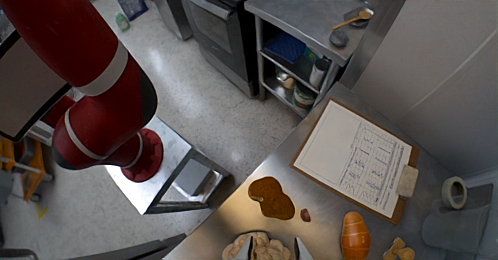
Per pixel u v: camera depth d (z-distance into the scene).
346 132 0.448
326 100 0.498
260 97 1.536
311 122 0.462
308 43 0.649
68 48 0.121
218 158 1.255
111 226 0.874
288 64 0.952
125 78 0.227
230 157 1.266
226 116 1.429
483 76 0.249
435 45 0.305
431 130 0.439
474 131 0.325
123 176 0.496
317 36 0.629
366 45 0.441
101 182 1.030
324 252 0.306
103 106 0.223
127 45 1.830
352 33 0.656
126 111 0.256
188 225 0.991
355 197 0.366
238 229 0.325
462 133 0.358
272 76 1.281
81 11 0.122
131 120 0.274
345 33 0.652
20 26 0.063
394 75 0.436
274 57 0.972
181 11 1.566
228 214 0.340
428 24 0.290
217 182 1.044
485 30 0.203
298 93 1.047
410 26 0.323
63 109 0.227
